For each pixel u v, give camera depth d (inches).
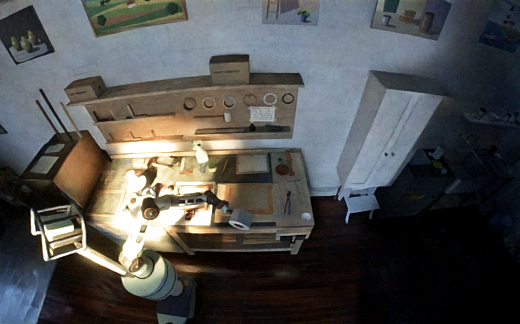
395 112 55.78
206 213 65.58
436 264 80.86
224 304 76.22
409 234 92.15
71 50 47.53
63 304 70.08
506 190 86.40
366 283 79.25
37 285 73.60
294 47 52.69
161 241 75.36
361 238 92.81
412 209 90.25
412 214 94.73
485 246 82.78
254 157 80.43
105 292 76.14
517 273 70.20
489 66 50.19
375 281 79.41
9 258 80.11
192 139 77.40
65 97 59.39
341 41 50.75
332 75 58.96
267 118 70.81
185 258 88.52
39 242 88.45
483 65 50.36
